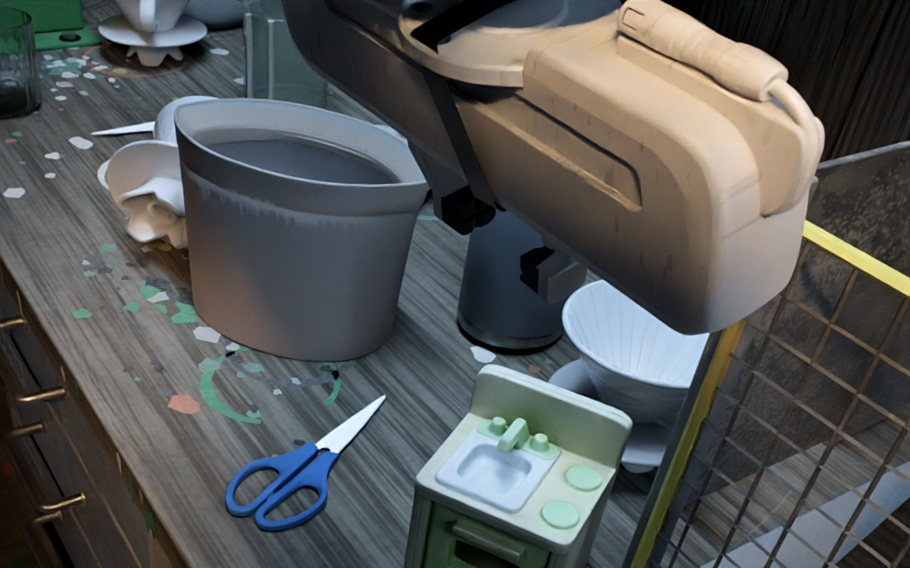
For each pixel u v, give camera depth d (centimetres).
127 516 88.0
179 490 60.1
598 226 28.3
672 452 45.5
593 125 25.9
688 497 49.3
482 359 73.6
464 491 49.8
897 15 84.4
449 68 27.6
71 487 109.4
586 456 53.0
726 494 64.5
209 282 71.0
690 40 23.6
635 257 27.7
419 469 63.6
